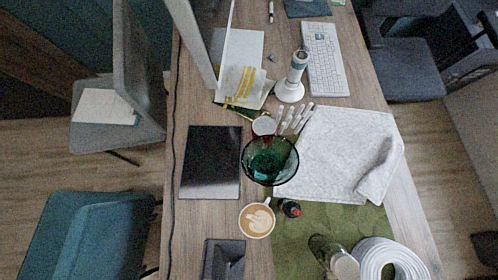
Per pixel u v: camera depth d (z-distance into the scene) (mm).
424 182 1255
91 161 1197
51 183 1144
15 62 841
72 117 784
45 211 679
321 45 604
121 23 510
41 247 640
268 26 642
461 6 935
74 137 768
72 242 341
